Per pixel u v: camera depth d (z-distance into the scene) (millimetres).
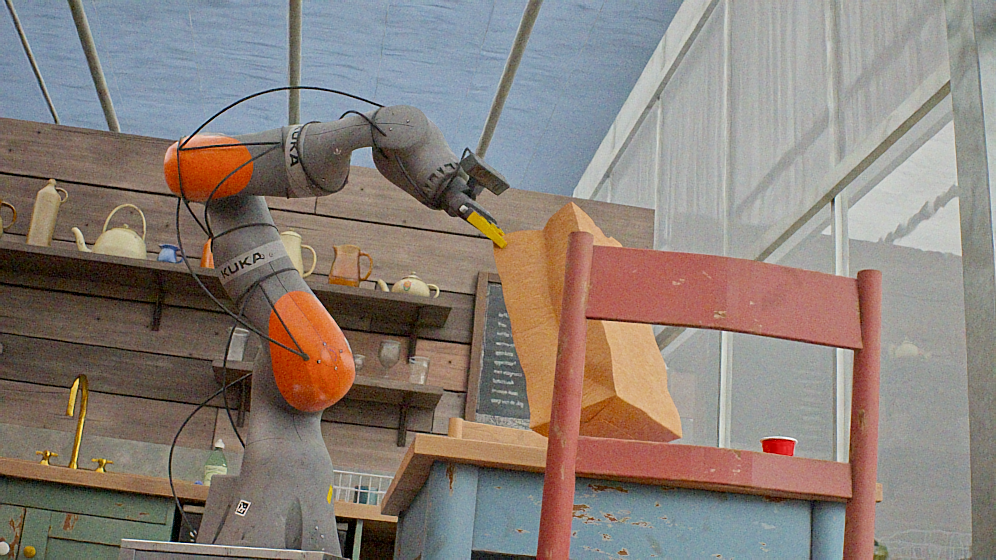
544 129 5472
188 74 5222
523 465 1497
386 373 4002
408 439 3942
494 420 3994
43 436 3731
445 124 5498
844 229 2764
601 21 4545
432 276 4140
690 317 1257
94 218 3999
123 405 3815
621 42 4678
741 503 1565
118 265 3731
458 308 4118
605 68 4889
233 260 2141
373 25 4710
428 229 4196
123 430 3790
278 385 2125
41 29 4914
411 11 4589
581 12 4492
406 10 4587
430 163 2038
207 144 2098
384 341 4036
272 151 2104
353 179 4204
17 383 3777
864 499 1245
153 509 3171
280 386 2123
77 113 5680
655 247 4438
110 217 3882
